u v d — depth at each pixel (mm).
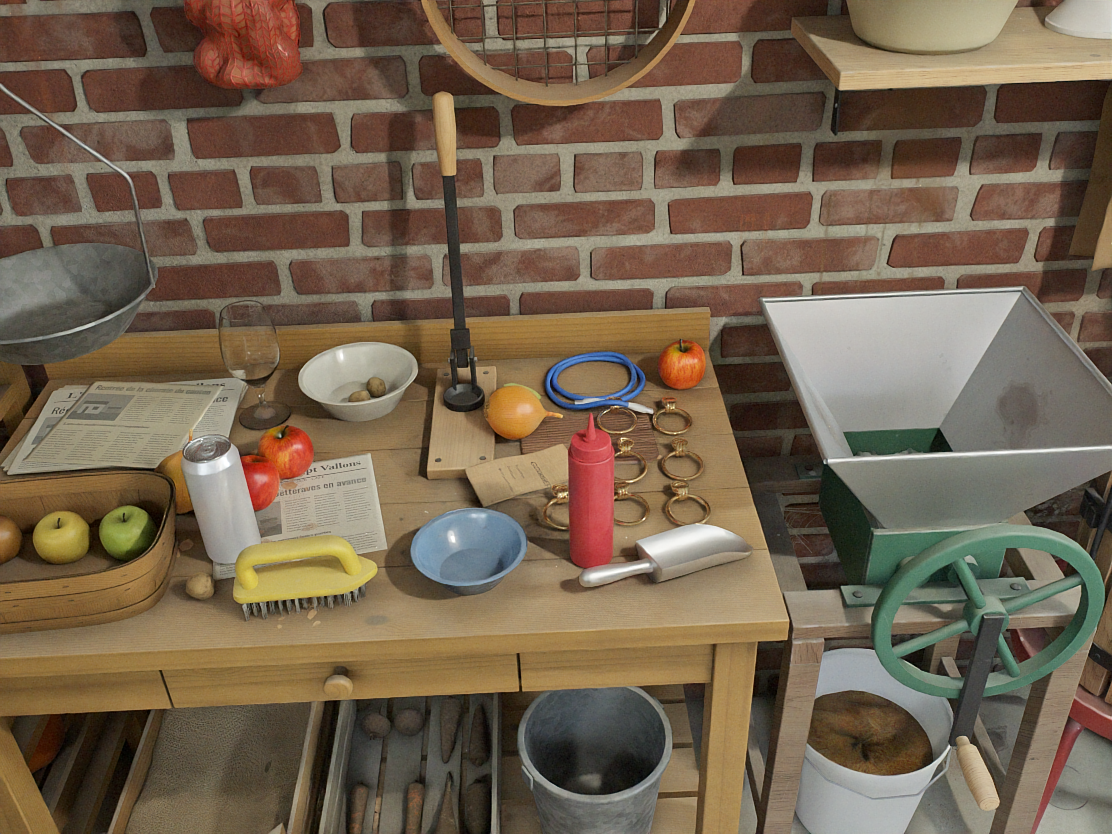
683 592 1241
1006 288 1616
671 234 1622
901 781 1744
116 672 1263
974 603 1386
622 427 1515
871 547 1467
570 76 1481
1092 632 1417
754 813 1979
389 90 1482
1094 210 1558
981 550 1328
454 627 1206
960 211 1617
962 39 1239
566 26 1443
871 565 1484
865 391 1643
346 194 1564
